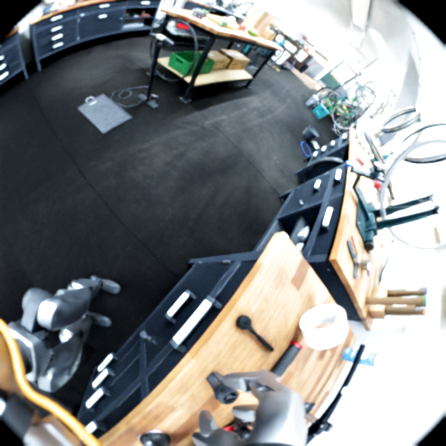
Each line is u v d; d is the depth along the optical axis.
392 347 0.411
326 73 4.594
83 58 0.867
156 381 0.265
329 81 4.844
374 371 0.400
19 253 0.561
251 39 0.841
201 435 0.069
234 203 1.351
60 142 0.792
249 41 0.904
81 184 0.854
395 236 0.584
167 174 1.146
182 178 1.193
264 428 0.058
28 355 0.121
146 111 1.158
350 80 4.109
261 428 0.058
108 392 0.298
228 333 0.263
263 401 0.087
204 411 0.110
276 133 1.893
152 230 1.029
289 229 1.234
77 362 0.312
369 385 0.359
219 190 1.313
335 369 0.395
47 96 0.688
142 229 1.002
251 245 1.343
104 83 0.997
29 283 0.566
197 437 0.067
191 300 0.533
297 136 2.153
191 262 1.016
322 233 0.668
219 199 1.296
